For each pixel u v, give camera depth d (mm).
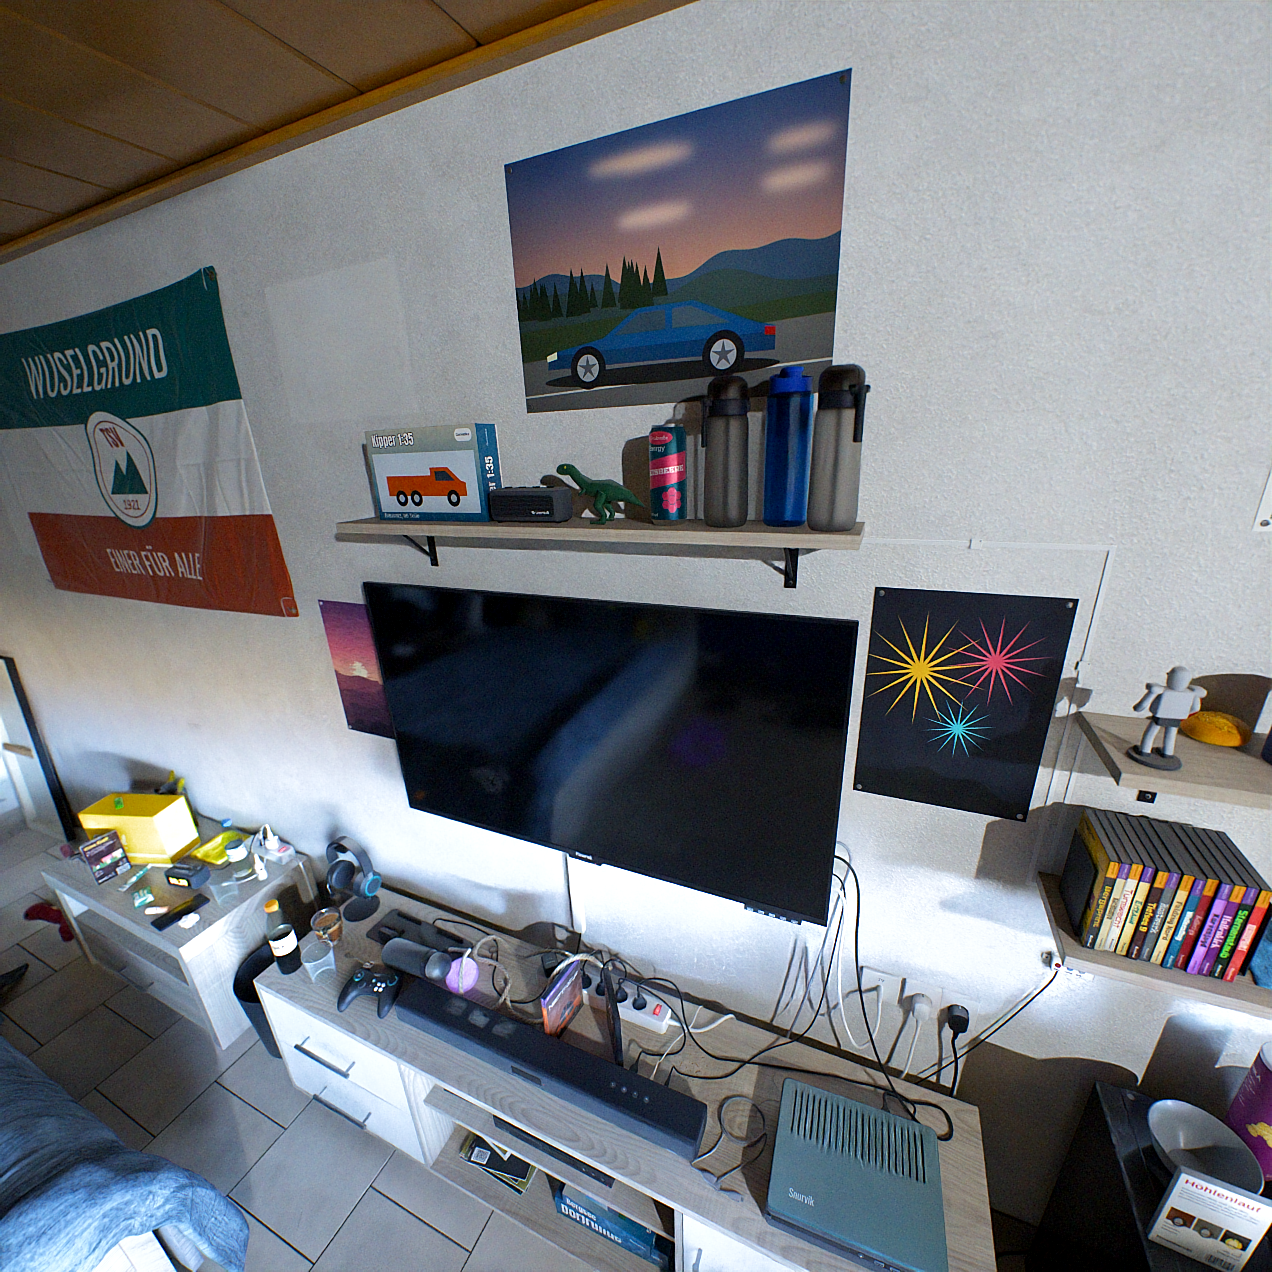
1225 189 662
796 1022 1377
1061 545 844
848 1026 1315
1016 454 832
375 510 1388
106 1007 1997
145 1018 1953
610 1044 1330
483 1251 1347
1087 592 852
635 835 1240
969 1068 1217
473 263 1077
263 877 1951
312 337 1293
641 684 1103
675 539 926
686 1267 1102
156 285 1445
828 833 1043
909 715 1020
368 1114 1490
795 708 988
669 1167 1094
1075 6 662
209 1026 1815
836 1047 1352
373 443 1188
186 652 1975
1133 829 863
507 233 1032
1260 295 679
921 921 1148
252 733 1970
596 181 940
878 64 751
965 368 823
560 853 1522
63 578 2124
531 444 1154
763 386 940
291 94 1012
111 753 2534
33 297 1676
